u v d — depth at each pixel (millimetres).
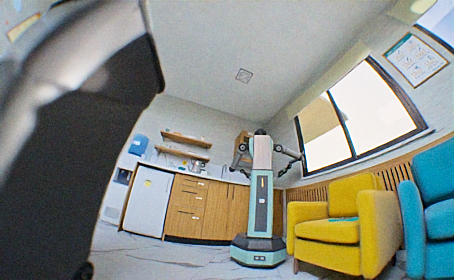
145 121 2222
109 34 253
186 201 1453
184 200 1450
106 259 478
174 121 2458
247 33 1495
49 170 175
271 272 745
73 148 254
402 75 640
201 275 652
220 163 2453
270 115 2988
